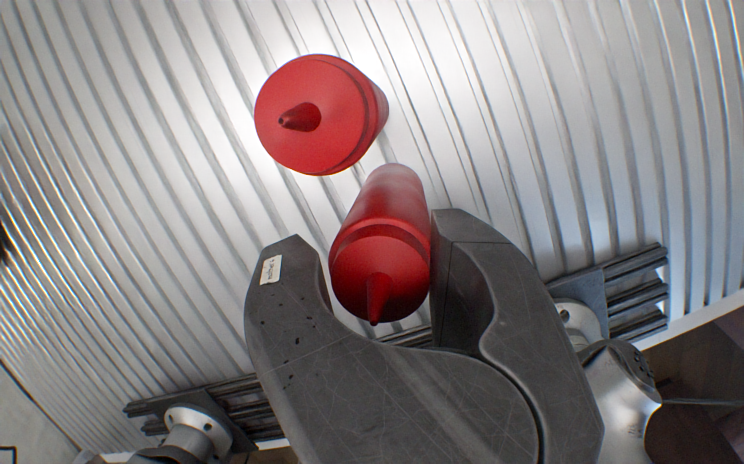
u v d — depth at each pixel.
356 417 0.072
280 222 0.356
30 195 0.352
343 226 0.178
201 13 0.258
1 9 0.242
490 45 0.260
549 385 0.073
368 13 0.265
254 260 0.364
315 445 0.068
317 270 0.112
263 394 0.454
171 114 0.301
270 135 0.137
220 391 0.431
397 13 0.254
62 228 0.367
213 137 0.310
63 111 0.300
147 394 0.484
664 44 0.240
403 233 0.163
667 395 1.284
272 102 0.131
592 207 0.313
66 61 0.275
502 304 0.092
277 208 0.337
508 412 0.069
